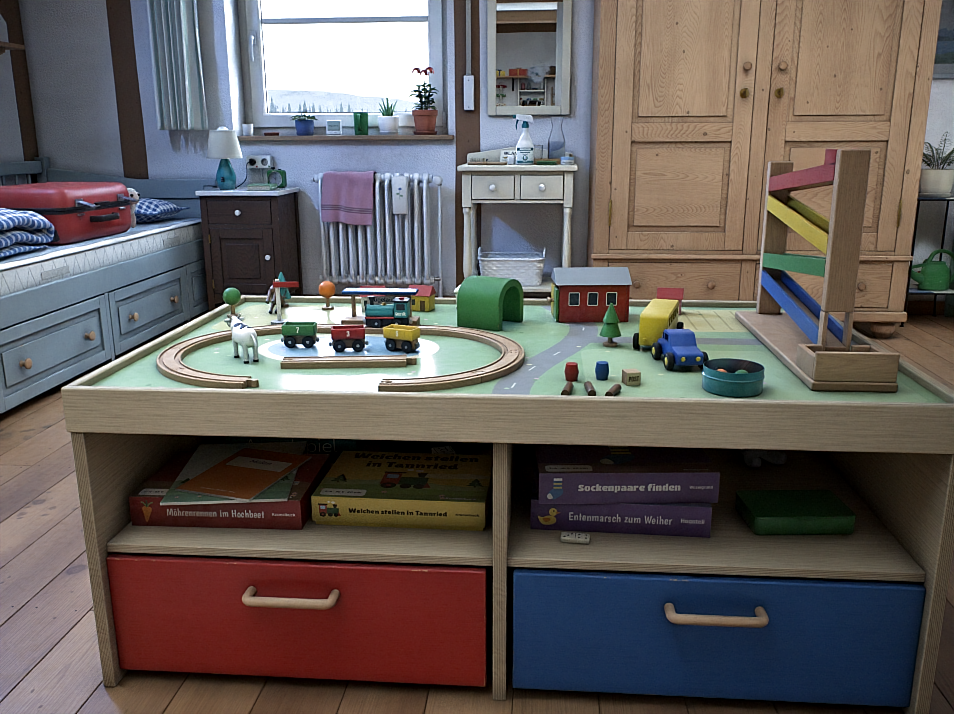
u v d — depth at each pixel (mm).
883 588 1298
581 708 1383
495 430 1263
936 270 4133
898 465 1402
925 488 1302
